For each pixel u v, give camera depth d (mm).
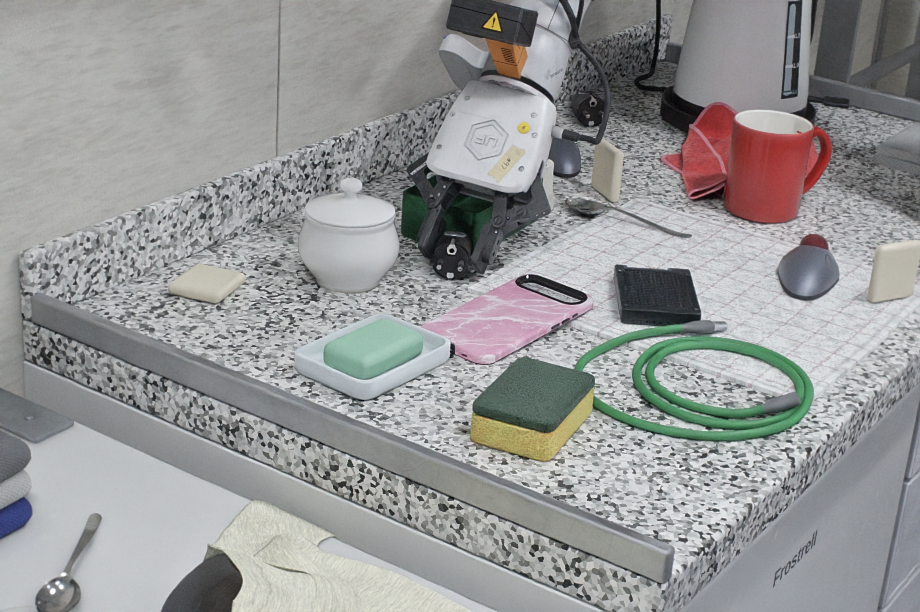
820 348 1445
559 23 1566
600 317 1475
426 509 1205
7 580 1149
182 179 1532
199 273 1488
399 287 1516
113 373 1359
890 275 1531
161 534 1215
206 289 1458
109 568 1171
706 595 1241
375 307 1474
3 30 1305
